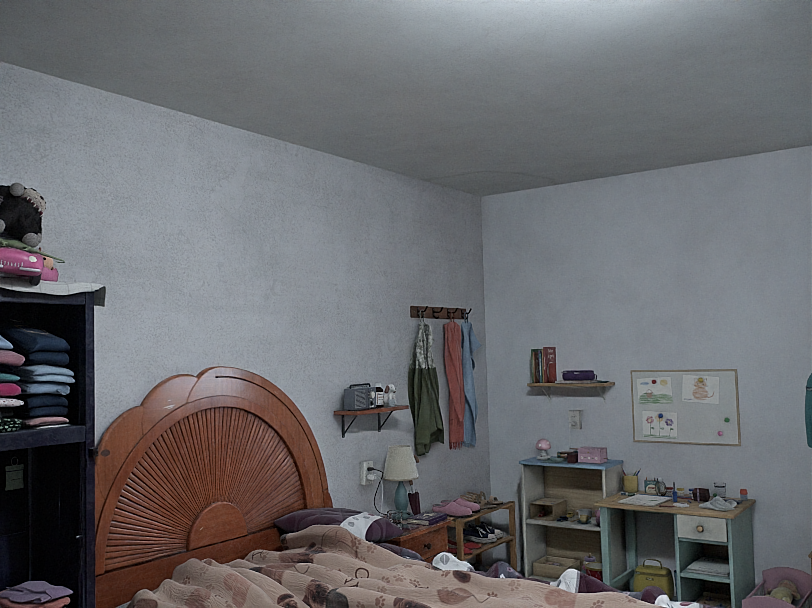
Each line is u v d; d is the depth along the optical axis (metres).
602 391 4.843
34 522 2.656
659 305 4.661
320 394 3.965
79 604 2.483
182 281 3.314
